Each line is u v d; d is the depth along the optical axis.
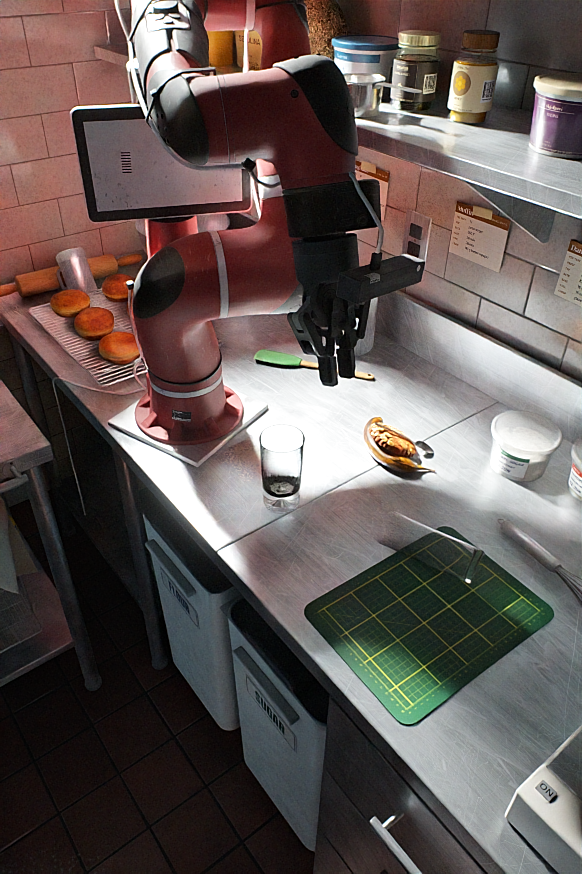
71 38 1.607
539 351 1.284
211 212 1.062
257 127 0.687
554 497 1.152
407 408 1.355
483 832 0.729
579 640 0.924
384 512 1.118
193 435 1.242
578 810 0.685
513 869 0.701
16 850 1.523
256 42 1.334
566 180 0.826
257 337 1.574
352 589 0.986
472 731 0.819
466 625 0.938
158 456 1.225
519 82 1.119
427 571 1.014
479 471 1.203
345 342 0.825
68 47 1.613
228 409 1.288
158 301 1.034
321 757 1.167
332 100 0.687
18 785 1.637
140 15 0.810
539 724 0.827
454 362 1.434
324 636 0.921
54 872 1.490
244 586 1.003
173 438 1.233
